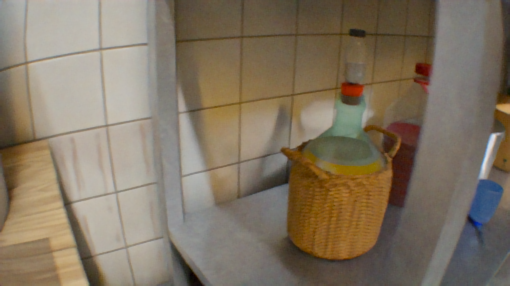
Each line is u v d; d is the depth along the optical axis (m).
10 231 0.348
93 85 0.651
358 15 0.958
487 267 0.631
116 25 0.635
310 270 0.673
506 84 1.724
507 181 0.991
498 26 0.184
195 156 0.833
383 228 0.798
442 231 0.227
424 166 0.234
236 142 0.882
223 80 0.805
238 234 0.773
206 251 0.717
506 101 1.164
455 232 0.241
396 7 1.035
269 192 0.938
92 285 0.789
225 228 0.791
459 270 0.642
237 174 0.917
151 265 0.867
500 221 0.788
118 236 0.789
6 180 0.454
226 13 0.751
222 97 0.818
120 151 0.728
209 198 0.895
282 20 0.833
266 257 0.707
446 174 0.219
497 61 0.193
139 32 0.665
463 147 0.205
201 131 0.819
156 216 0.829
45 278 0.293
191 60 0.747
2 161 0.508
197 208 0.886
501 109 1.048
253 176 0.949
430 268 0.241
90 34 0.613
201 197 0.881
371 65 1.055
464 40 0.189
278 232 0.784
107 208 0.752
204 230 0.781
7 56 0.528
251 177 0.946
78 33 0.599
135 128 0.730
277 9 0.815
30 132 0.606
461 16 0.186
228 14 0.754
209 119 0.820
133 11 0.643
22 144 0.602
